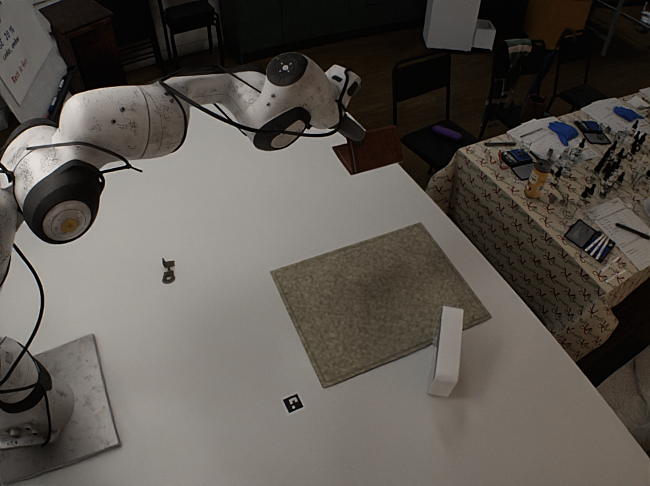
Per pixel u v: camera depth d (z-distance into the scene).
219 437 0.892
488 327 1.062
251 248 1.222
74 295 1.117
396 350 1.021
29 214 0.524
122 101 0.578
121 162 1.470
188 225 1.278
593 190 1.491
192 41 3.791
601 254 1.357
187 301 1.111
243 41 3.513
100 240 1.241
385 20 3.975
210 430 0.901
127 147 0.600
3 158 0.573
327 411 0.933
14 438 0.805
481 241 1.812
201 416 0.921
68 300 1.106
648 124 1.919
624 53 4.199
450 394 0.953
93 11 2.148
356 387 0.968
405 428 0.906
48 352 0.988
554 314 1.550
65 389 0.901
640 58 4.161
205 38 3.829
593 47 4.211
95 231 1.264
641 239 1.422
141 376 0.977
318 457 0.868
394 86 2.095
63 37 2.177
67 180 0.535
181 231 1.263
